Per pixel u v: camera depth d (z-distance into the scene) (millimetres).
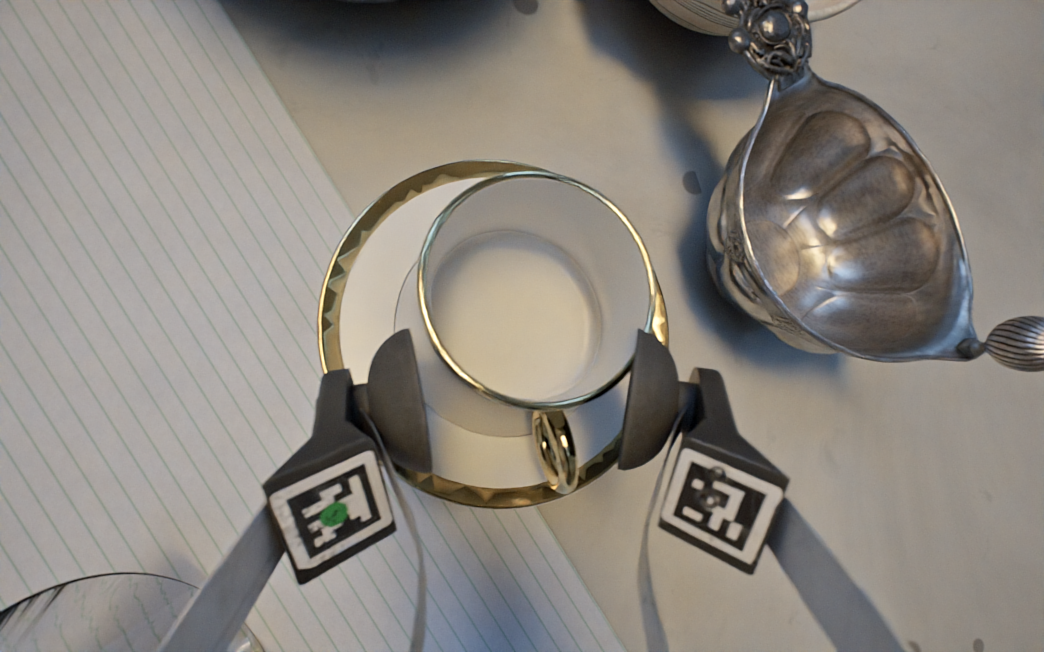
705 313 204
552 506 177
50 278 151
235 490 154
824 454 207
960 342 151
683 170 211
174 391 154
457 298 154
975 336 153
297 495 71
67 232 153
